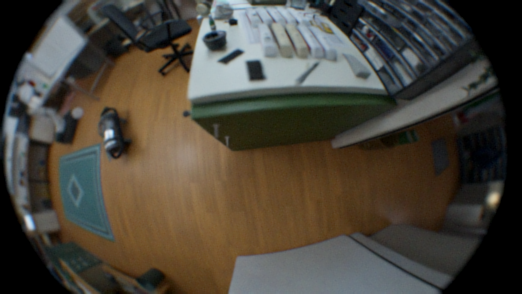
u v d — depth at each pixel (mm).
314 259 647
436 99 208
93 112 1166
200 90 328
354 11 267
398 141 808
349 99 367
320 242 852
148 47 698
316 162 1015
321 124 565
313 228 896
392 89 309
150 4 912
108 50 1161
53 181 886
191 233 887
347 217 905
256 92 348
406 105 363
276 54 357
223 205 947
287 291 389
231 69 343
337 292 284
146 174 994
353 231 869
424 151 1017
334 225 894
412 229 588
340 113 440
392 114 441
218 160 1023
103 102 1193
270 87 330
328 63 352
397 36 223
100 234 789
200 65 350
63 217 735
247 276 570
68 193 874
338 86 336
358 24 301
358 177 981
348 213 913
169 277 738
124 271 675
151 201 941
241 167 1011
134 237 840
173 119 1103
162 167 1009
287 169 1006
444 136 1064
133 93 1192
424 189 907
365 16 251
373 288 205
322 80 335
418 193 904
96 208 875
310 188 971
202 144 1051
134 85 1221
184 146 1048
